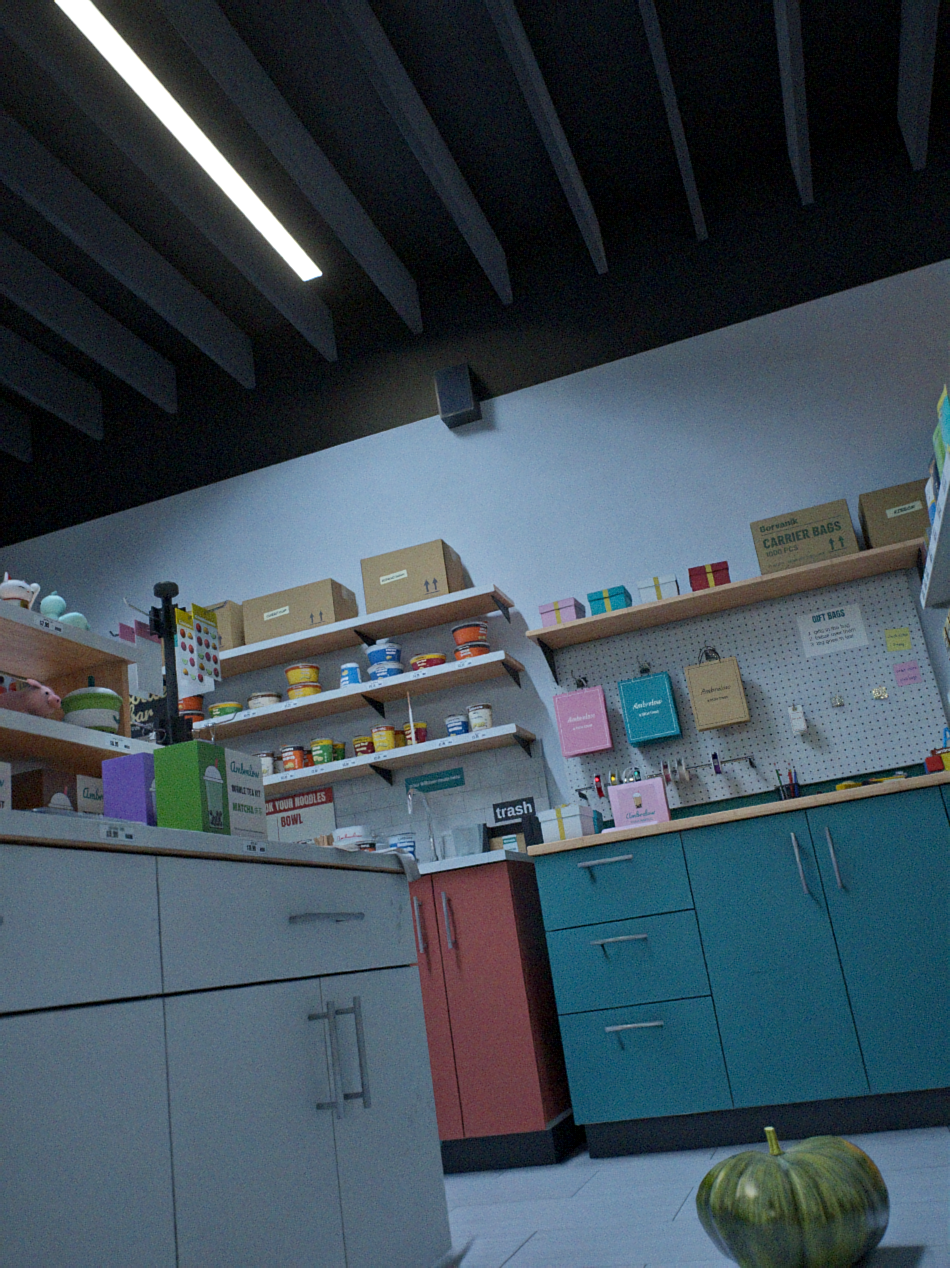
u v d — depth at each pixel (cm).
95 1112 117.9
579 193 398.5
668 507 407.0
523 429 435.3
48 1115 111.4
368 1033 183.5
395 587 409.0
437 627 427.1
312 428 469.9
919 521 349.4
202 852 146.8
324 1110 163.9
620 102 388.2
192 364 501.0
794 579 363.8
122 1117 121.8
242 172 361.4
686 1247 208.6
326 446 465.2
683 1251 206.3
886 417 387.7
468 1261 221.7
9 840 115.0
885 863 297.8
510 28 317.5
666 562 402.1
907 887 294.6
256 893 159.7
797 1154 188.9
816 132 417.5
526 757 399.4
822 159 419.9
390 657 410.0
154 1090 128.0
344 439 463.0
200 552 474.0
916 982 288.4
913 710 357.4
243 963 152.2
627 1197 257.0
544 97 360.3
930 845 295.1
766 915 304.8
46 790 162.7
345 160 396.3
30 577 502.9
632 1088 305.7
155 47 338.4
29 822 116.2
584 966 318.2
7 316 454.5
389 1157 180.4
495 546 427.1
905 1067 284.5
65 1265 109.0
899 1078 284.4
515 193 426.4
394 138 389.3
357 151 392.8
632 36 360.8
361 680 412.0
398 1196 180.3
